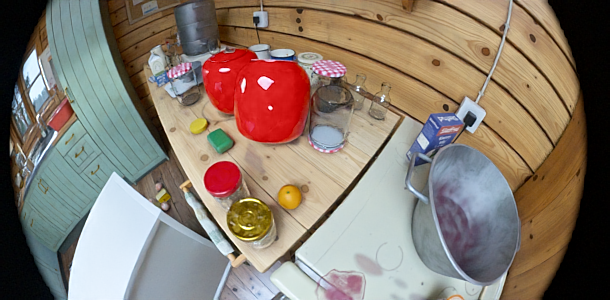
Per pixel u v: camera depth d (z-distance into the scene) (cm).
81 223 68.5
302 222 34.4
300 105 37.9
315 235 28.1
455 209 28.7
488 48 23.8
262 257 29.3
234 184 29.3
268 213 26.1
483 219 22.5
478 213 24.4
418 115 54.2
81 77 45.5
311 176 41.9
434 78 42.9
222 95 46.5
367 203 32.0
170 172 131.4
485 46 24.3
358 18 50.4
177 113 58.3
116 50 75.8
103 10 40.1
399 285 20.7
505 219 16.4
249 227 24.5
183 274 47.1
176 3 103.2
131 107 89.4
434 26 33.4
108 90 68.6
